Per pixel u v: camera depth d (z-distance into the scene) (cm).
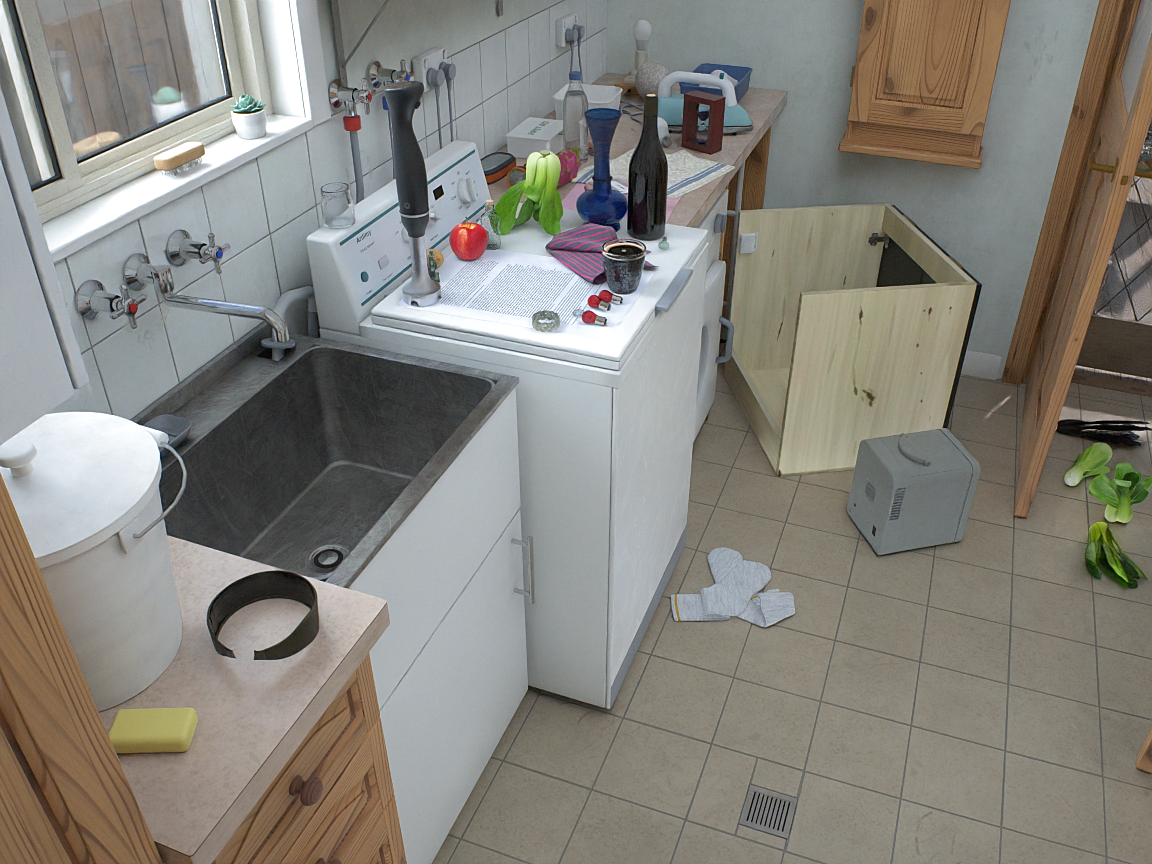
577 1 299.1
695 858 192.4
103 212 147.4
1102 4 270.9
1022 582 257.2
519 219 213.8
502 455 176.8
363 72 201.8
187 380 168.7
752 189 336.0
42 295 78.5
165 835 96.6
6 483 100.3
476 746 195.1
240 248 176.3
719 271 276.0
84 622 101.1
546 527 196.1
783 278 324.9
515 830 197.7
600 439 179.4
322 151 193.4
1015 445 309.1
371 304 188.7
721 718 221.1
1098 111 290.7
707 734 217.4
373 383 185.2
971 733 216.9
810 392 279.9
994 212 313.7
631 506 198.4
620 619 209.8
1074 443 309.9
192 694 111.7
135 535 100.3
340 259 180.3
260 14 178.3
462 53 238.3
